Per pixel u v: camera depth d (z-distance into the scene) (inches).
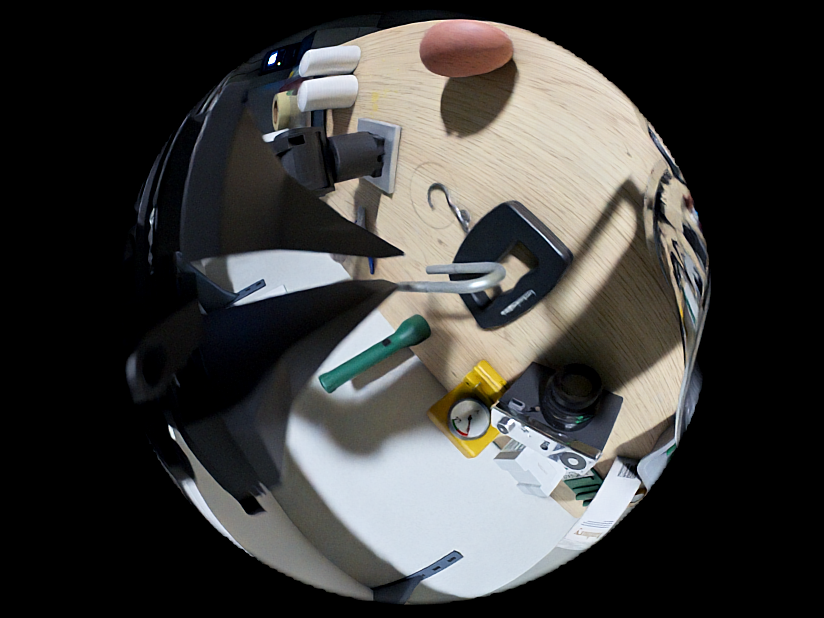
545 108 3.82
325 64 6.24
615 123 2.46
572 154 4.12
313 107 8.28
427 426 14.45
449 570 7.29
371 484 11.52
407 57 5.40
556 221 5.57
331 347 2.64
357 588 4.45
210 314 2.47
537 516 10.04
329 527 8.96
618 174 3.34
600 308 5.45
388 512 10.40
